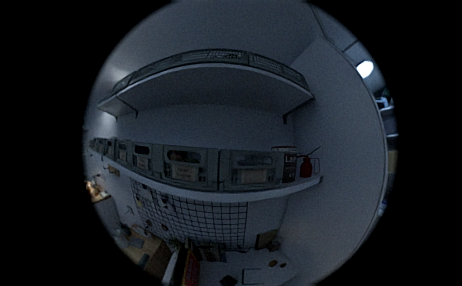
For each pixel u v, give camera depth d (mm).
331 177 267
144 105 354
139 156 168
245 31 321
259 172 245
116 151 116
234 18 174
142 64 287
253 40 430
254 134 563
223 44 487
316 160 394
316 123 400
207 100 483
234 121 547
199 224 428
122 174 276
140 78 154
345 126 200
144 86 198
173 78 247
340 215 121
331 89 234
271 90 374
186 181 197
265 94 414
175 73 223
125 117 328
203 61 228
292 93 360
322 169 340
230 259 291
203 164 210
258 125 574
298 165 541
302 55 328
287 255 244
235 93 425
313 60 261
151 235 221
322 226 184
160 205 378
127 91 141
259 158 409
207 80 316
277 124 604
